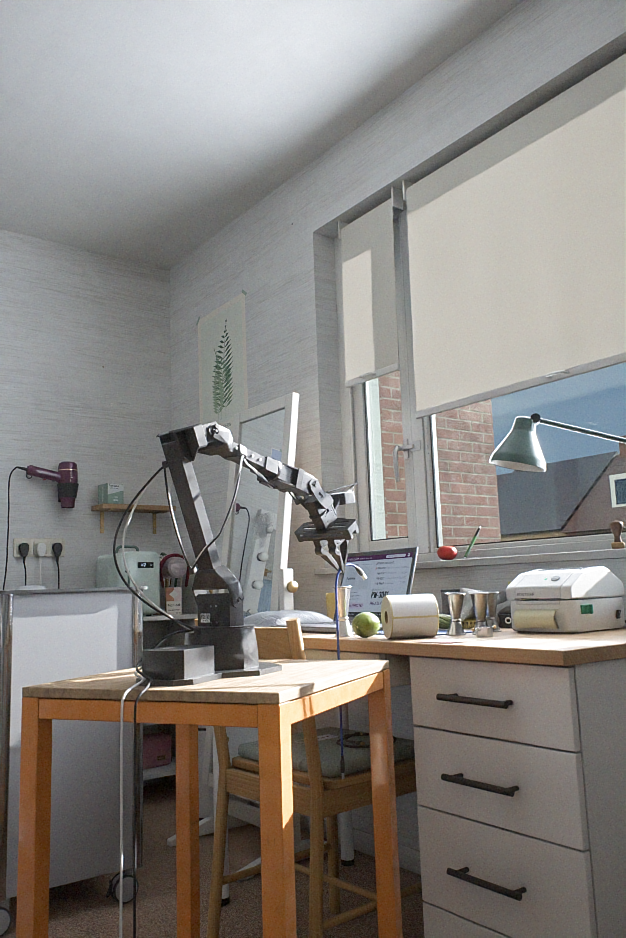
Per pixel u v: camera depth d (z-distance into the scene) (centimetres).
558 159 215.8
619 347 197.0
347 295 286.5
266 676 132.8
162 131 282.0
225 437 143.3
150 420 383.2
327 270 303.9
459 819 146.8
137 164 302.9
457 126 243.4
